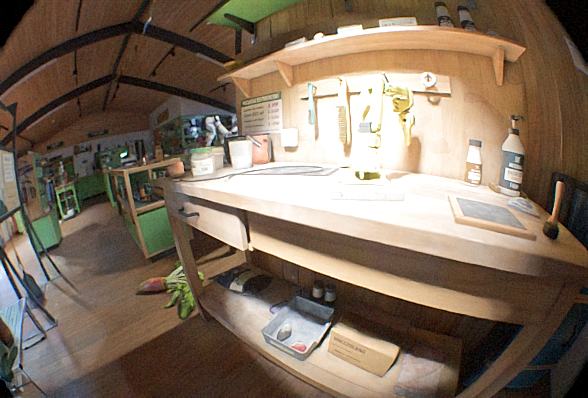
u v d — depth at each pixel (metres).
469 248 0.190
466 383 0.464
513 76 0.273
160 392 0.579
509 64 0.262
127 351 0.749
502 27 0.192
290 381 0.733
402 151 0.656
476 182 0.444
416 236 0.234
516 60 0.229
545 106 0.217
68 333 0.662
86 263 1.531
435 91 0.492
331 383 0.552
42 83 1.045
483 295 0.210
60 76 1.391
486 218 0.214
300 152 0.927
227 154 1.033
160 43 2.402
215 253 1.882
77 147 4.487
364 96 0.400
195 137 5.554
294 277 1.234
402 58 0.523
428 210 0.286
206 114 5.641
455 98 0.466
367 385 0.519
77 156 4.695
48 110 1.836
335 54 0.651
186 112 5.110
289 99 0.868
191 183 0.590
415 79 0.518
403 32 0.390
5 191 0.443
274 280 1.166
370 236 0.276
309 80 0.777
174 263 1.697
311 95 0.726
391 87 0.385
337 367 0.616
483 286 0.209
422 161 0.620
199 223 0.634
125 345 0.784
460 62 0.396
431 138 0.573
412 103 0.460
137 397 0.503
